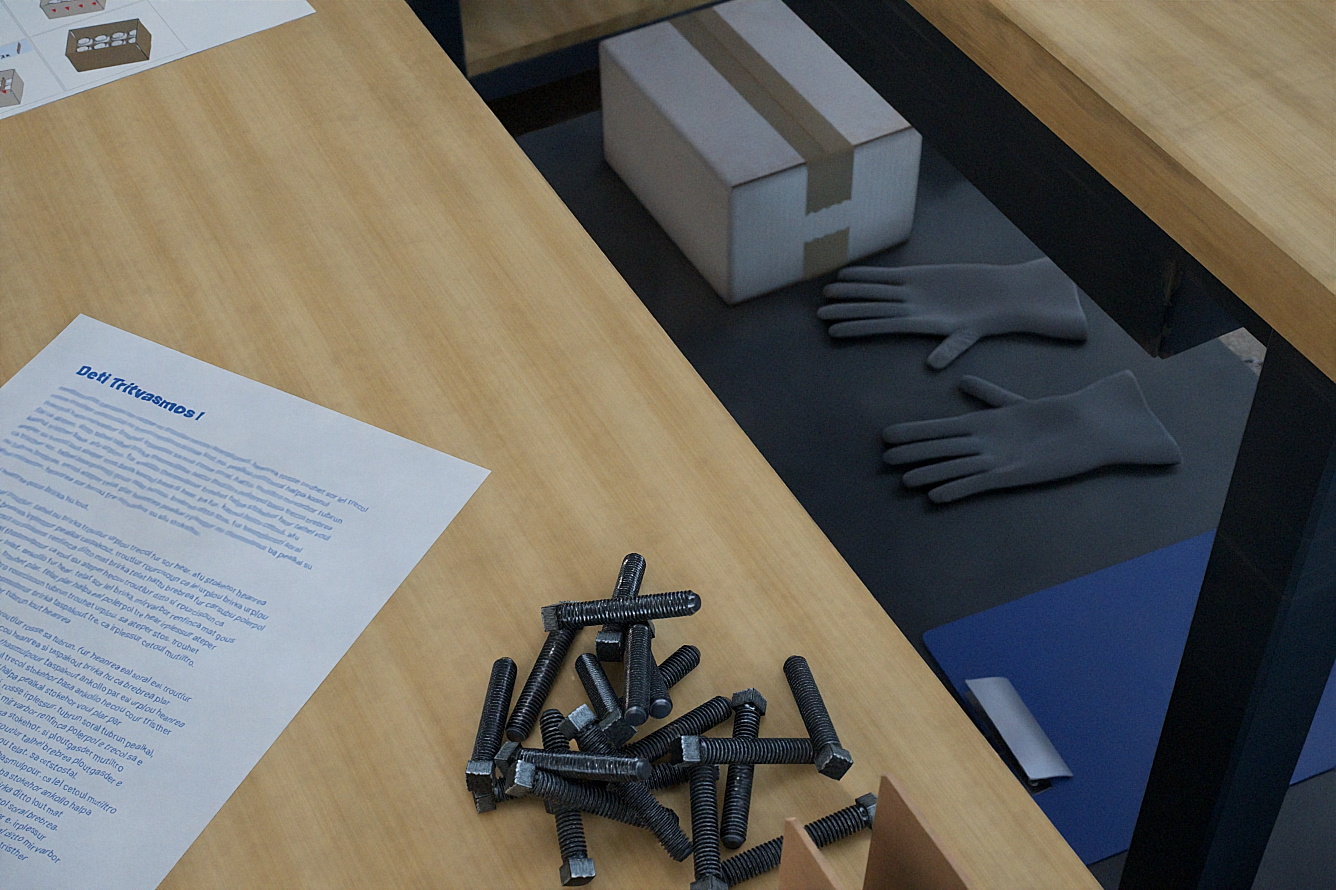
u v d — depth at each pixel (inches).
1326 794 54.80
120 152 37.69
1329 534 32.10
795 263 69.69
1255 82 30.66
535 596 29.61
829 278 70.81
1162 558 60.92
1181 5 32.23
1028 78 32.36
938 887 21.60
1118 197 34.35
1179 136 29.71
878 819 22.53
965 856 26.26
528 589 29.71
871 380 66.99
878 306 68.83
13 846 26.45
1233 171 29.07
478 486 31.23
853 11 43.78
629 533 30.49
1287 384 30.88
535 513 30.82
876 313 68.73
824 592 29.58
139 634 29.18
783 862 22.15
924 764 27.33
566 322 34.00
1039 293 69.26
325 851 26.48
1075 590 60.06
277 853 26.47
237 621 29.33
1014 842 26.41
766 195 66.76
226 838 26.66
